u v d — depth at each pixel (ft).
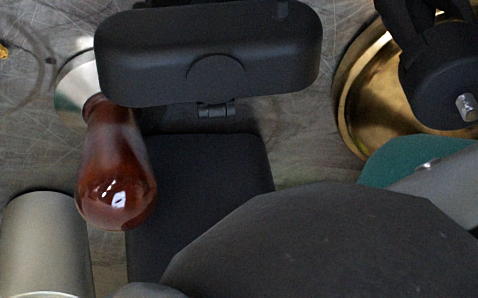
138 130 1.284
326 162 1.607
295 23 1.103
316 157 1.592
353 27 1.369
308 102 1.480
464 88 0.864
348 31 1.373
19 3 1.235
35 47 1.299
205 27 1.094
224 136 1.482
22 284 1.369
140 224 1.227
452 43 0.857
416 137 0.414
